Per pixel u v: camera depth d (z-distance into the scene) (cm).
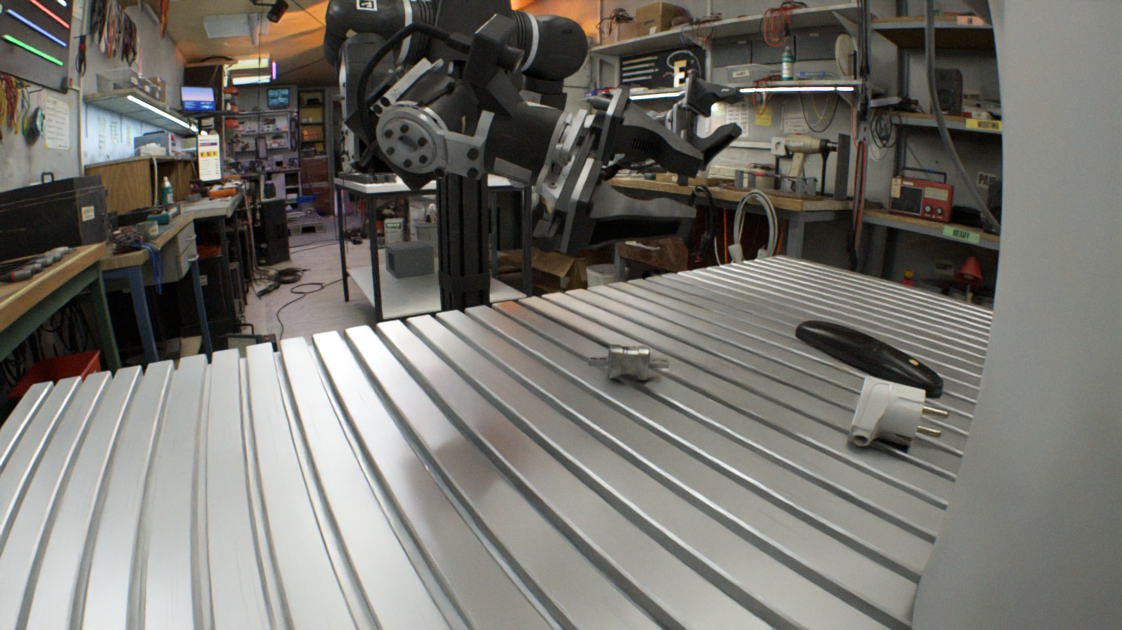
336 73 59.3
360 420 34.2
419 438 32.7
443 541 23.2
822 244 215.9
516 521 25.0
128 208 184.0
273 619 17.5
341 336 273.1
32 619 11.7
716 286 71.8
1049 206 8.9
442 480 30.0
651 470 30.1
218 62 455.5
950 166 157.1
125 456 25.9
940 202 141.2
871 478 27.0
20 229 81.2
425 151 32.8
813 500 25.7
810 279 77.5
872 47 174.0
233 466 27.2
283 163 747.8
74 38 137.4
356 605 19.8
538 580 21.0
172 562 18.5
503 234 463.1
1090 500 6.6
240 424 32.1
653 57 287.1
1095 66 6.0
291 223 617.8
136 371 38.4
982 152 144.2
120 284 147.2
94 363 86.5
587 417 35.8
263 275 410.5
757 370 43.8
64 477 22.4
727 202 183.5
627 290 68.9
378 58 29.3
